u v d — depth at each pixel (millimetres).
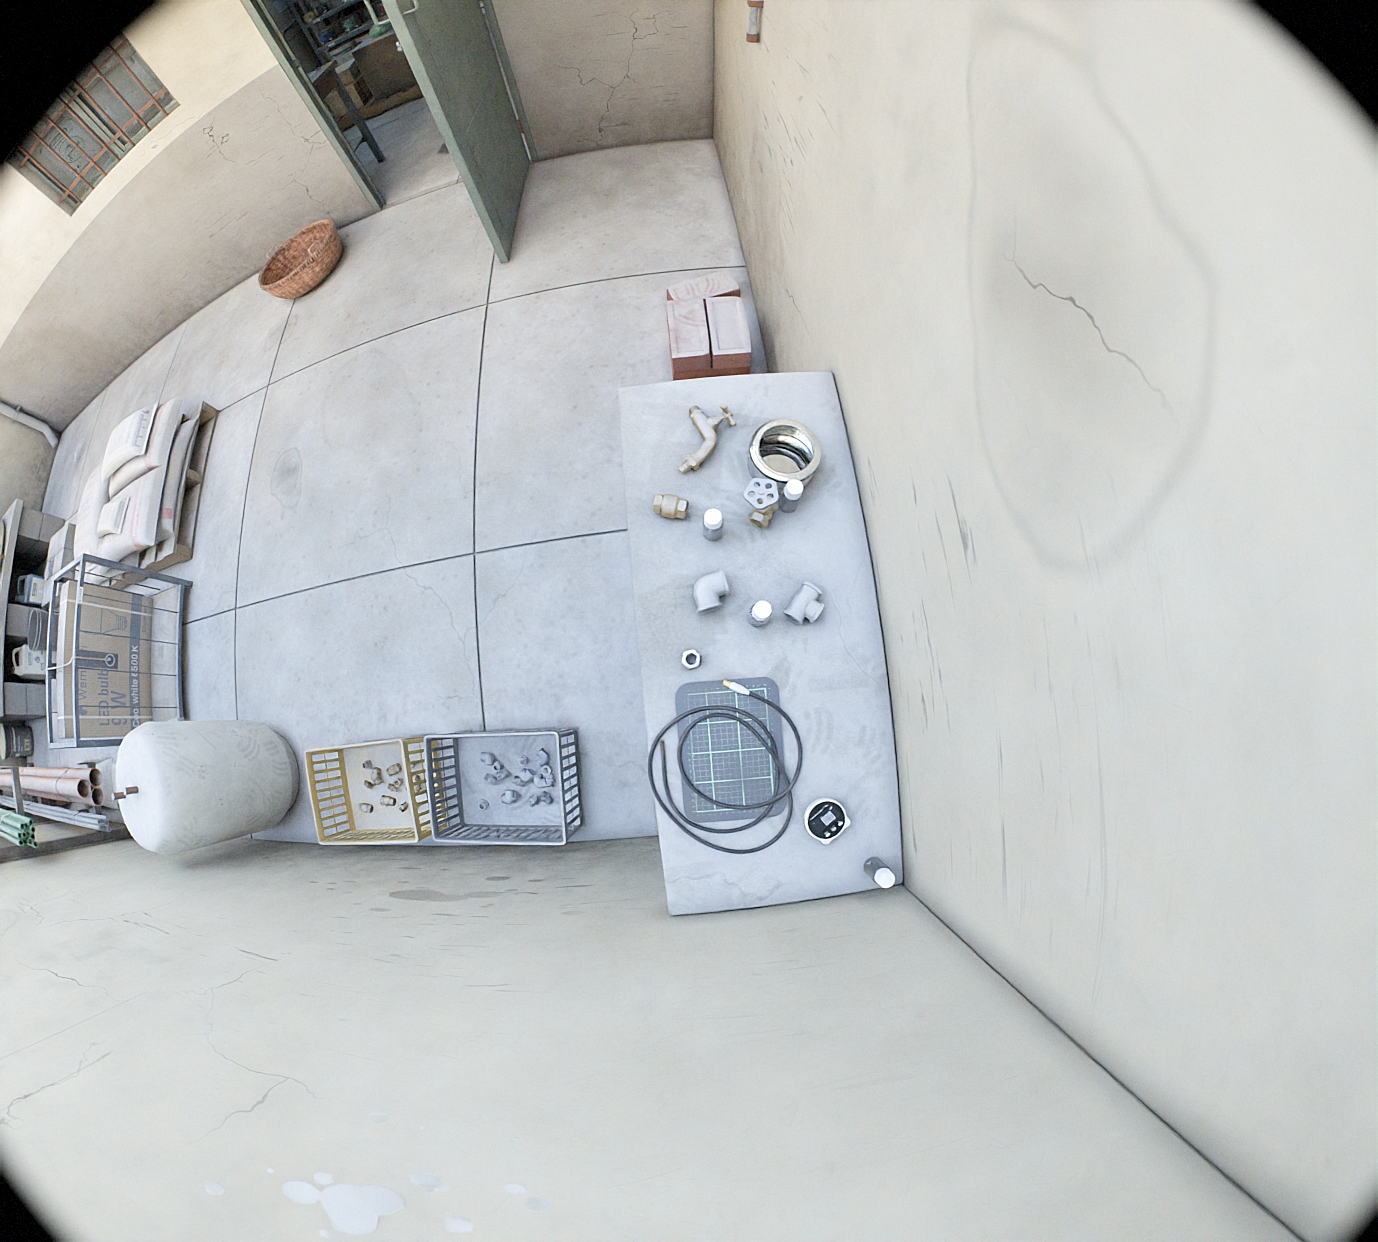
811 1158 287
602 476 1530
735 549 884
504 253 1532
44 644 1353
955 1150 257
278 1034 400
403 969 638
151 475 1265
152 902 689
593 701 1489
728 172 1494
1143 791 297
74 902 525
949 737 653
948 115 294
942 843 688
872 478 820
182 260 1217
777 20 517
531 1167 283
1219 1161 114
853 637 874
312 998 506
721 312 1335
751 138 1038
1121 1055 268
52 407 1341
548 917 875
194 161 702
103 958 388
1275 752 174
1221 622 216
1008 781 505
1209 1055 174
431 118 1707
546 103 1301
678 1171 286
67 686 947
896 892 822
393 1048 433
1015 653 476
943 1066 367
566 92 1261
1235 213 99
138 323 1384
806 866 851
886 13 254
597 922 845
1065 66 131
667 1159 301
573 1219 230
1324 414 106
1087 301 259
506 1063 435
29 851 647
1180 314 181
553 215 1611
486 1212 224
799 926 754
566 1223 225
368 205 1571
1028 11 109
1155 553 268
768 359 1507
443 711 1488
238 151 827
